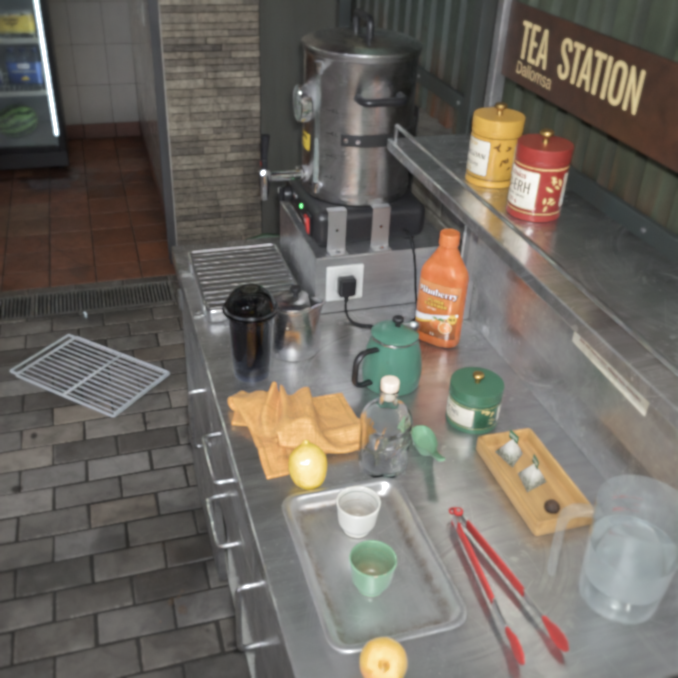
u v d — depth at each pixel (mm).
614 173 1471
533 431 1439
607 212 1482
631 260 1101
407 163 1425
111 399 2879
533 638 1063
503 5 1410
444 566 1134
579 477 1340
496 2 1759
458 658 1032
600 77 1192
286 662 1049
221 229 3703
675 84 1043
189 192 3557
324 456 1273
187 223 3630
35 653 1999
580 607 1110
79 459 2616
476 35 1800
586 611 1105
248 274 1843
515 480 1318
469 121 1895
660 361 886
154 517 2413
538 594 1126
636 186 1440
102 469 2579
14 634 2046
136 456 2641
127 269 3746
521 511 1249
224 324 1701
